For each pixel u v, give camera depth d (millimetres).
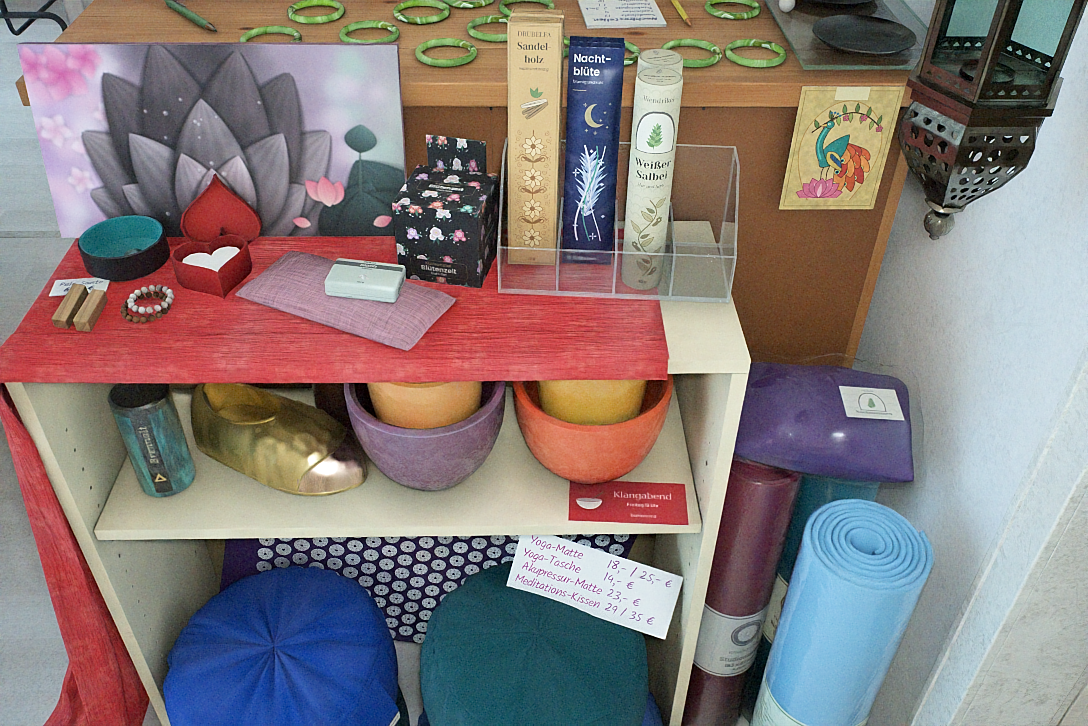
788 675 1202
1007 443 1045
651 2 1316
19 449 1052
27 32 4028
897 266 1345
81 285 1060
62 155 1119
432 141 1092
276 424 1208
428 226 1059
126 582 1262
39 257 2728
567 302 1080
